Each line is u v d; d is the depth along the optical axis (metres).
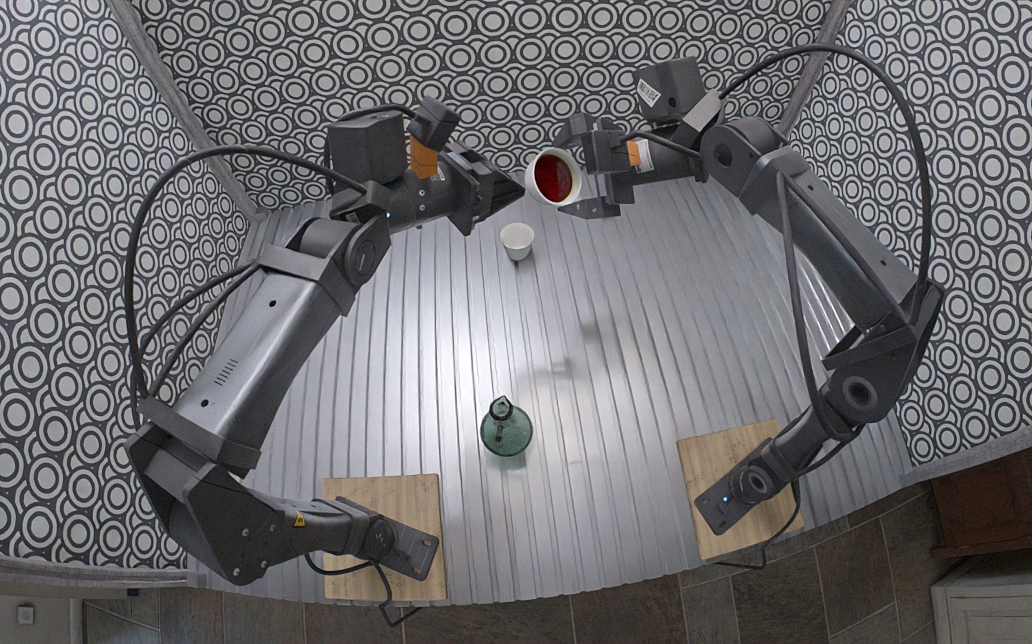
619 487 0.610
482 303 0.789
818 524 0.545
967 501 0.962
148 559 0.449
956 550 0.960
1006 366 0.364
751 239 0.853
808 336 0.725
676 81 0.341
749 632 1.102
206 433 0.199
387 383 0.726
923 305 0.215
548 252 0.848
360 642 1.150
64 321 0.380
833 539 1.231
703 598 1.193
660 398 0.681
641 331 0.747
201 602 1.168
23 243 0.304
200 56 0.556
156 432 0.206
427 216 0.407
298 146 0.806
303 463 0.639
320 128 0.778
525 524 0.588
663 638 1.133
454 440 0.659
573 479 0.621
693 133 0.354
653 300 0.780
